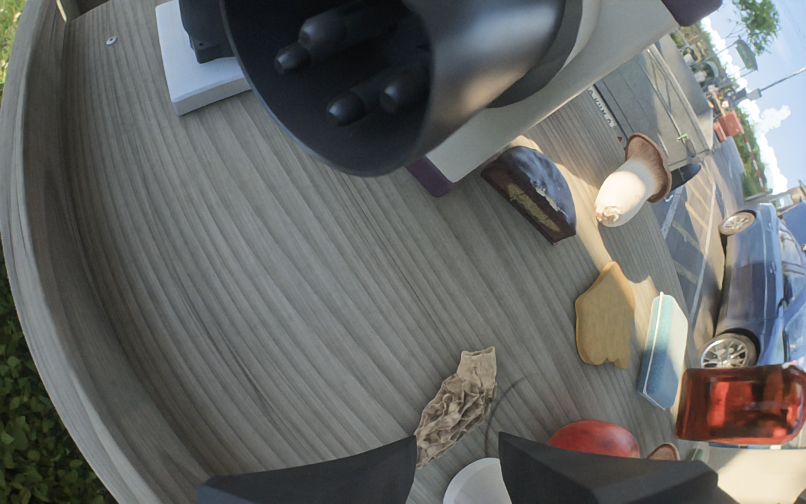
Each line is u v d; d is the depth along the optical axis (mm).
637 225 275
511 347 174
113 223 98
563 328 195
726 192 4682
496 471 127
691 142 1096
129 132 106
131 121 107
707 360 1978
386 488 73
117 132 103
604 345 198
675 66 1831
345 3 60
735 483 307
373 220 154
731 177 5941
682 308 303
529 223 200
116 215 99
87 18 90
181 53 110
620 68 1222
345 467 65
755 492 244
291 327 127
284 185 138
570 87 83
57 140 78
